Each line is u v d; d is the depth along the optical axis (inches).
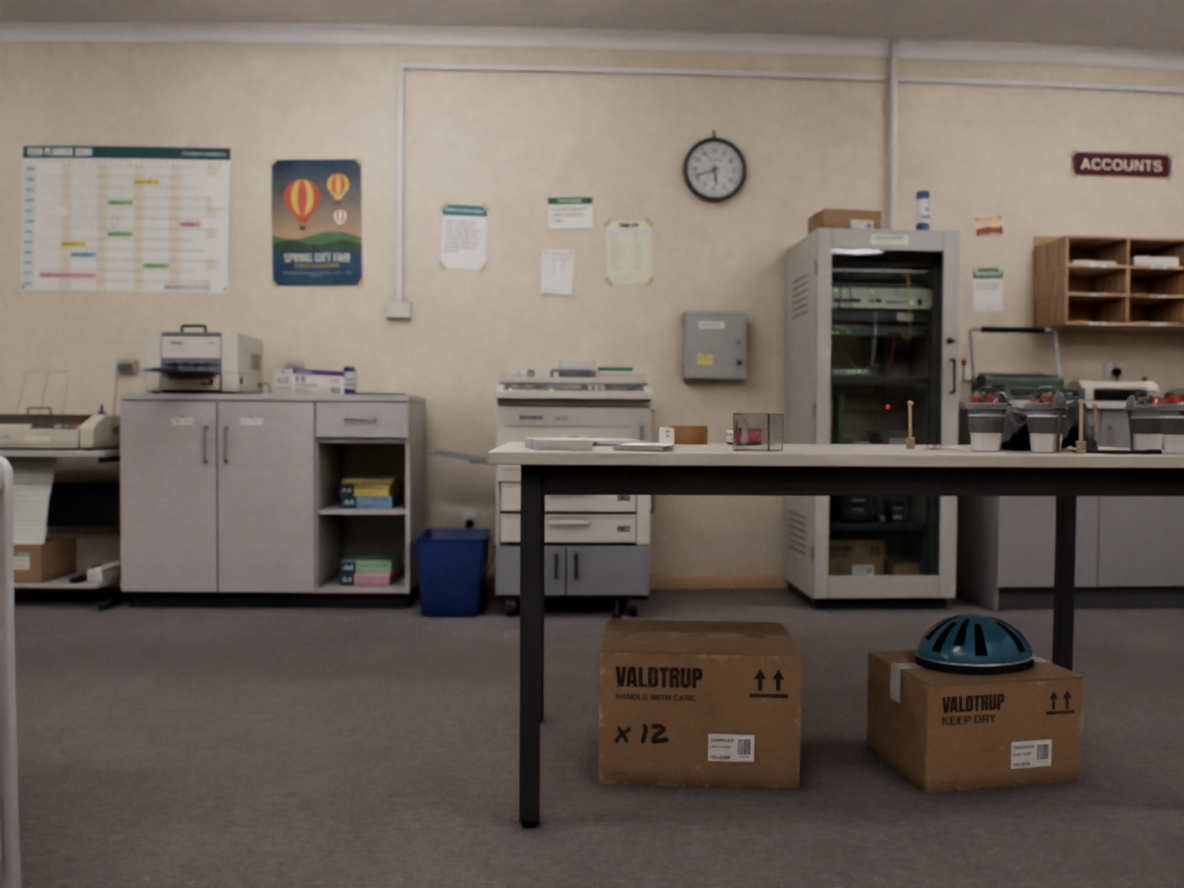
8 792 57.33
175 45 174.91
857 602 161.76
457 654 128.48
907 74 180.78
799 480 74.13
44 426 156.12
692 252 179.65
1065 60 181.71
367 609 158.27
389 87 176.72
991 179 181.82
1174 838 71.26
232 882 63.99
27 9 165.33
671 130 179.07
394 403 156.72
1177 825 73.61
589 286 178.95
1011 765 81.88
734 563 181.02
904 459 72.13
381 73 176.61
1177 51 180.23
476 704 105.86
